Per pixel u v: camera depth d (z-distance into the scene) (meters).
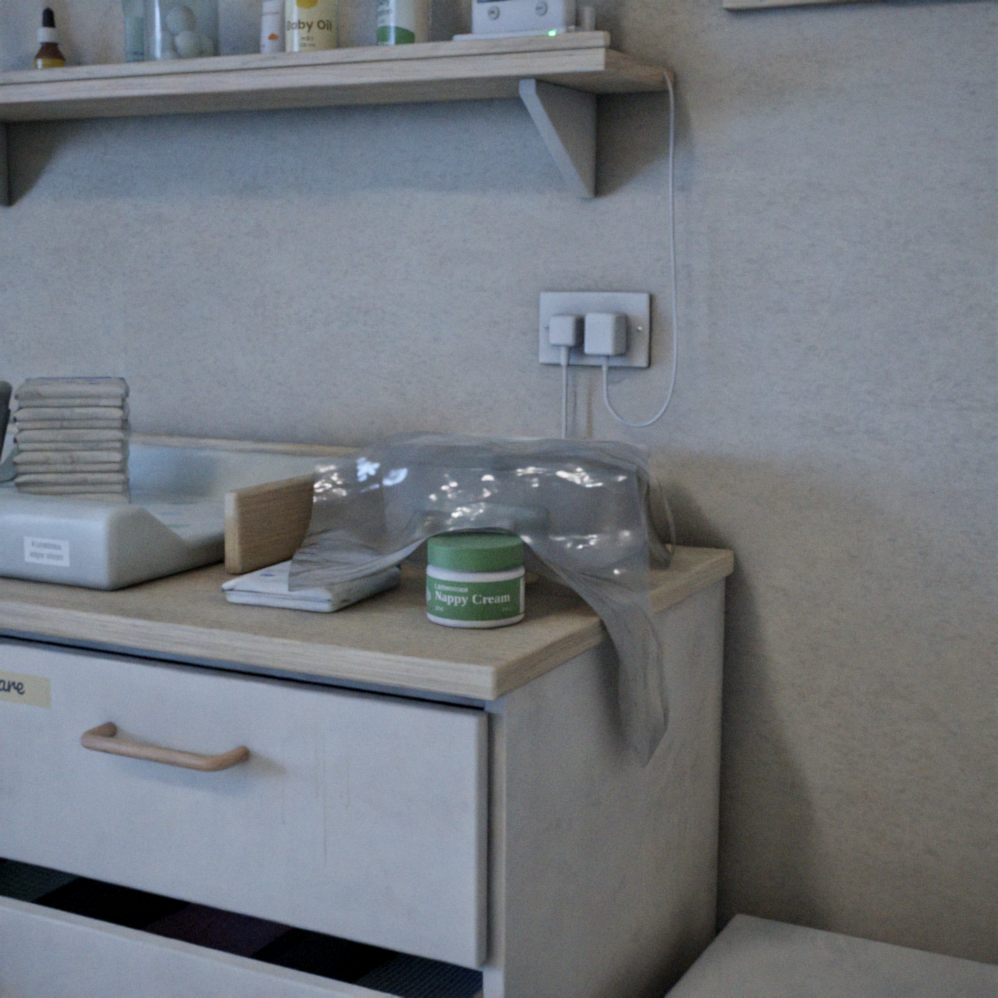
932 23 1.367
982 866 1.444
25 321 1.894
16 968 1.239
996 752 1.425
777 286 1.461
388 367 1.667
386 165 1.636
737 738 1.539
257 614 1.209
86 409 1.477
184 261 1.773
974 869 1.448
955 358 1.395
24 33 1.836
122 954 1.184
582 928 1.244
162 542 1.333
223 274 1.750
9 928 1.236
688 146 1.483
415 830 1.112
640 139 1.504
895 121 1.392
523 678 1.092
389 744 1.113
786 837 1.530
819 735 1.500
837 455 1.456
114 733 1.229
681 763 1.430
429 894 1.114
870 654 1.467
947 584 1.425
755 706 1.526
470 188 1.595
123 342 1.829
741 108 1.455
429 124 1.607
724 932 1.434
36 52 1.831
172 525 1.437
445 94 1.527
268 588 1.228
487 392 1.617
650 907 1.383
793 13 1.421
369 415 1.686
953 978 1.344
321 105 1.640
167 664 1.212
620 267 1.531
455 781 1.091
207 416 1.787
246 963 1.140
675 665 1.396
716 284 1.488
